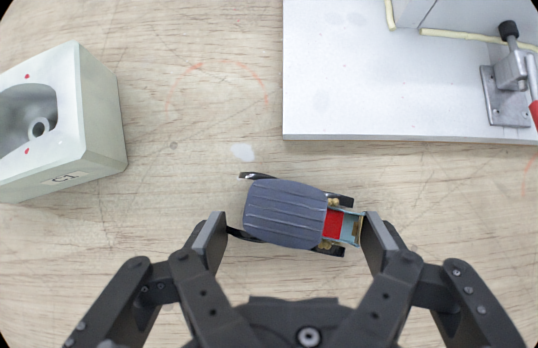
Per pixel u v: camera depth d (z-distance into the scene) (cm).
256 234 12.2
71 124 13.4
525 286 15.7
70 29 19.6
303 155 17.5
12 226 17.4
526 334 15.1
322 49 16.8
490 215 16.5
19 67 14.1
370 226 13.0
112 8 19.7
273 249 16.7
